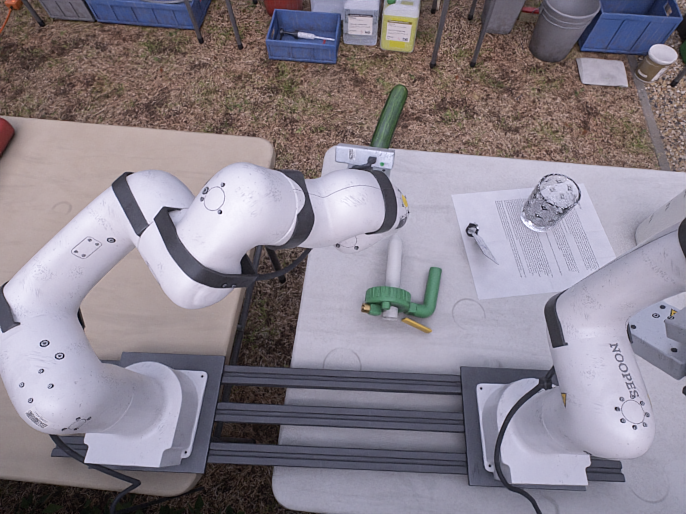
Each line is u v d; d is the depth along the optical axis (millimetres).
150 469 604
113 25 2236
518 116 1968
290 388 693
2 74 2056
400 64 2111
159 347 721
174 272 369
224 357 679
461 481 635
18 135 931
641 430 378
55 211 843
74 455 560
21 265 788
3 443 650
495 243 824
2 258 794
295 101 2004
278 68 2103
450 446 657
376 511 616
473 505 621
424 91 2046
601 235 835
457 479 636
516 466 546
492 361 718
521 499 626
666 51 2002
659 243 312
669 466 649
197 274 364
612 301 379
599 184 893
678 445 663
